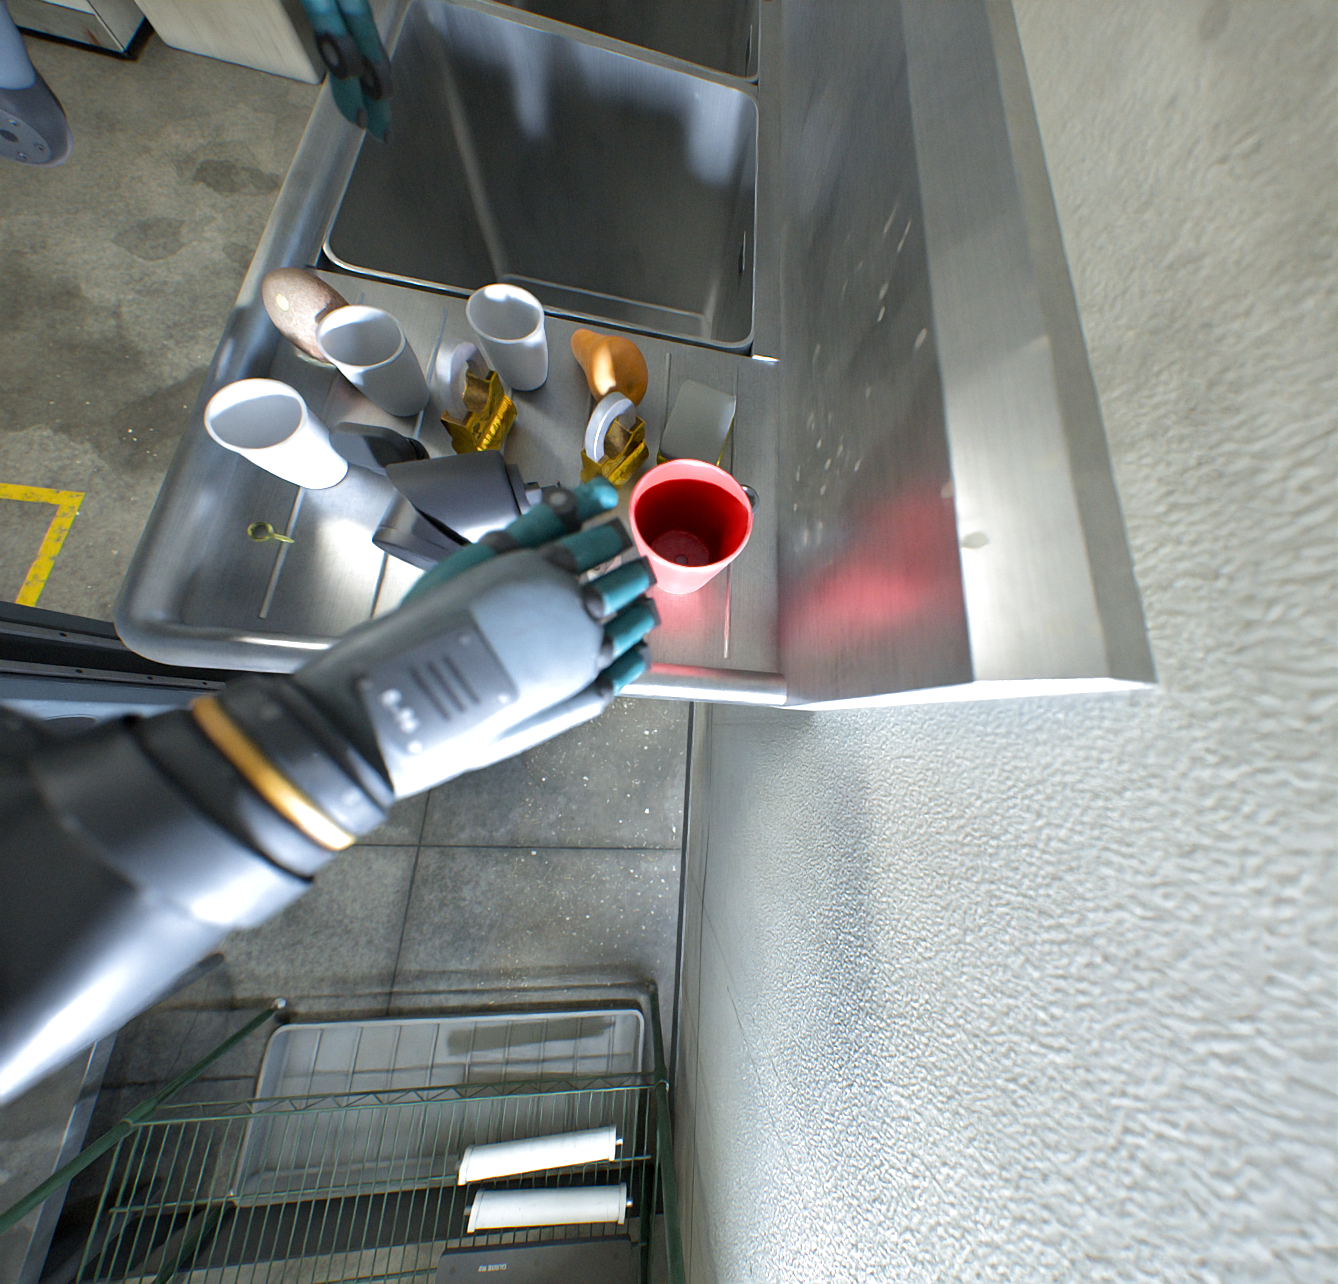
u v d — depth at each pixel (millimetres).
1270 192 121
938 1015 216
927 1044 222
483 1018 968
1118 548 148
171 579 305
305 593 330
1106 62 171
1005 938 183
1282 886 108
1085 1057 149
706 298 828
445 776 129
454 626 118
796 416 393
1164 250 145
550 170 652
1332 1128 97
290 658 300
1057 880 163
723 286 734
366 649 110
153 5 1382
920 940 234
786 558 388
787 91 535
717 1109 608
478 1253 685
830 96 374
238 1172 844
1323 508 106
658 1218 891
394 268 502
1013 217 186
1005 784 189
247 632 304
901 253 237
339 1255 801
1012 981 178
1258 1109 109
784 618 379
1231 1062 114
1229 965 116
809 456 351
